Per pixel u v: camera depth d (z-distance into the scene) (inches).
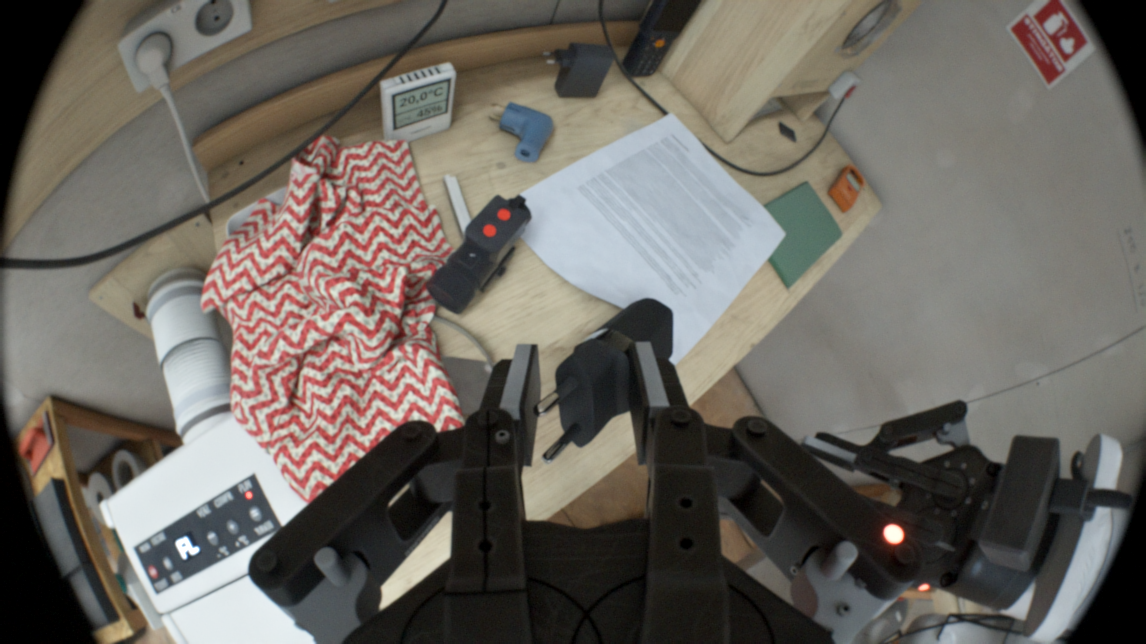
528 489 13.23
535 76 20.54
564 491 13.59
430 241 14.71
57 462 7.34
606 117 20.93
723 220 20.77
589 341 5.17
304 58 12.77
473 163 17.15
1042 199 15.75
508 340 14.92
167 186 11.65
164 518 10.38
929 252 28.00
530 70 20.62
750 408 57.32
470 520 2.45
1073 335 15.53
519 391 4.26
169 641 17.21
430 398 12.61
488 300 15.20
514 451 3.37
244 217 12.24
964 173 21.89
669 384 4.60
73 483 8.30
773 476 3.01
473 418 3.77
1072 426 15.98
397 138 15.70
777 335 49.14
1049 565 2.05
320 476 10.20
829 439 8.05
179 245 14.41
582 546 2.52
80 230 7.61
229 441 13.63
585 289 15.91
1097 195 10.07
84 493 16.09
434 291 13.12
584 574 2.31
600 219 18.15
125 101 6.22
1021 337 21.24
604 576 2.29
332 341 12.04
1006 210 19.47
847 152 31.03
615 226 18.28
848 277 37.10
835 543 2.34
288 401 11.09
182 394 13.69
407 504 3.59
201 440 12.95
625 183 19.43
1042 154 14.21
